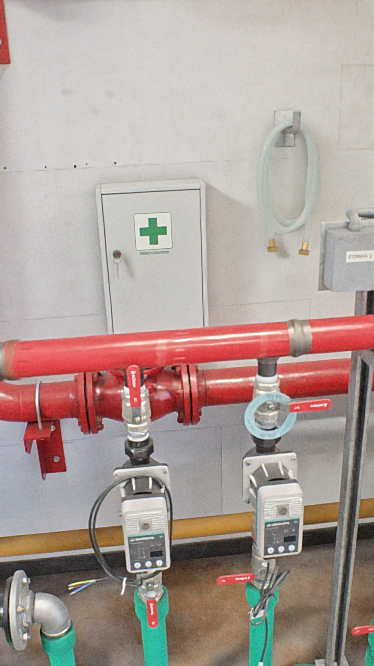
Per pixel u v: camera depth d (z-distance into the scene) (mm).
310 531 2247
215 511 2170
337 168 1754
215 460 2087
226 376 1777
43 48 1545
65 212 1710
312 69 1642
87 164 1668
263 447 1323
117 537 1759
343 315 1935
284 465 1316
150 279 1687
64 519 2107
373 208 1243
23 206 1690
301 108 1678
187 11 1552
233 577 1407
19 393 1719
